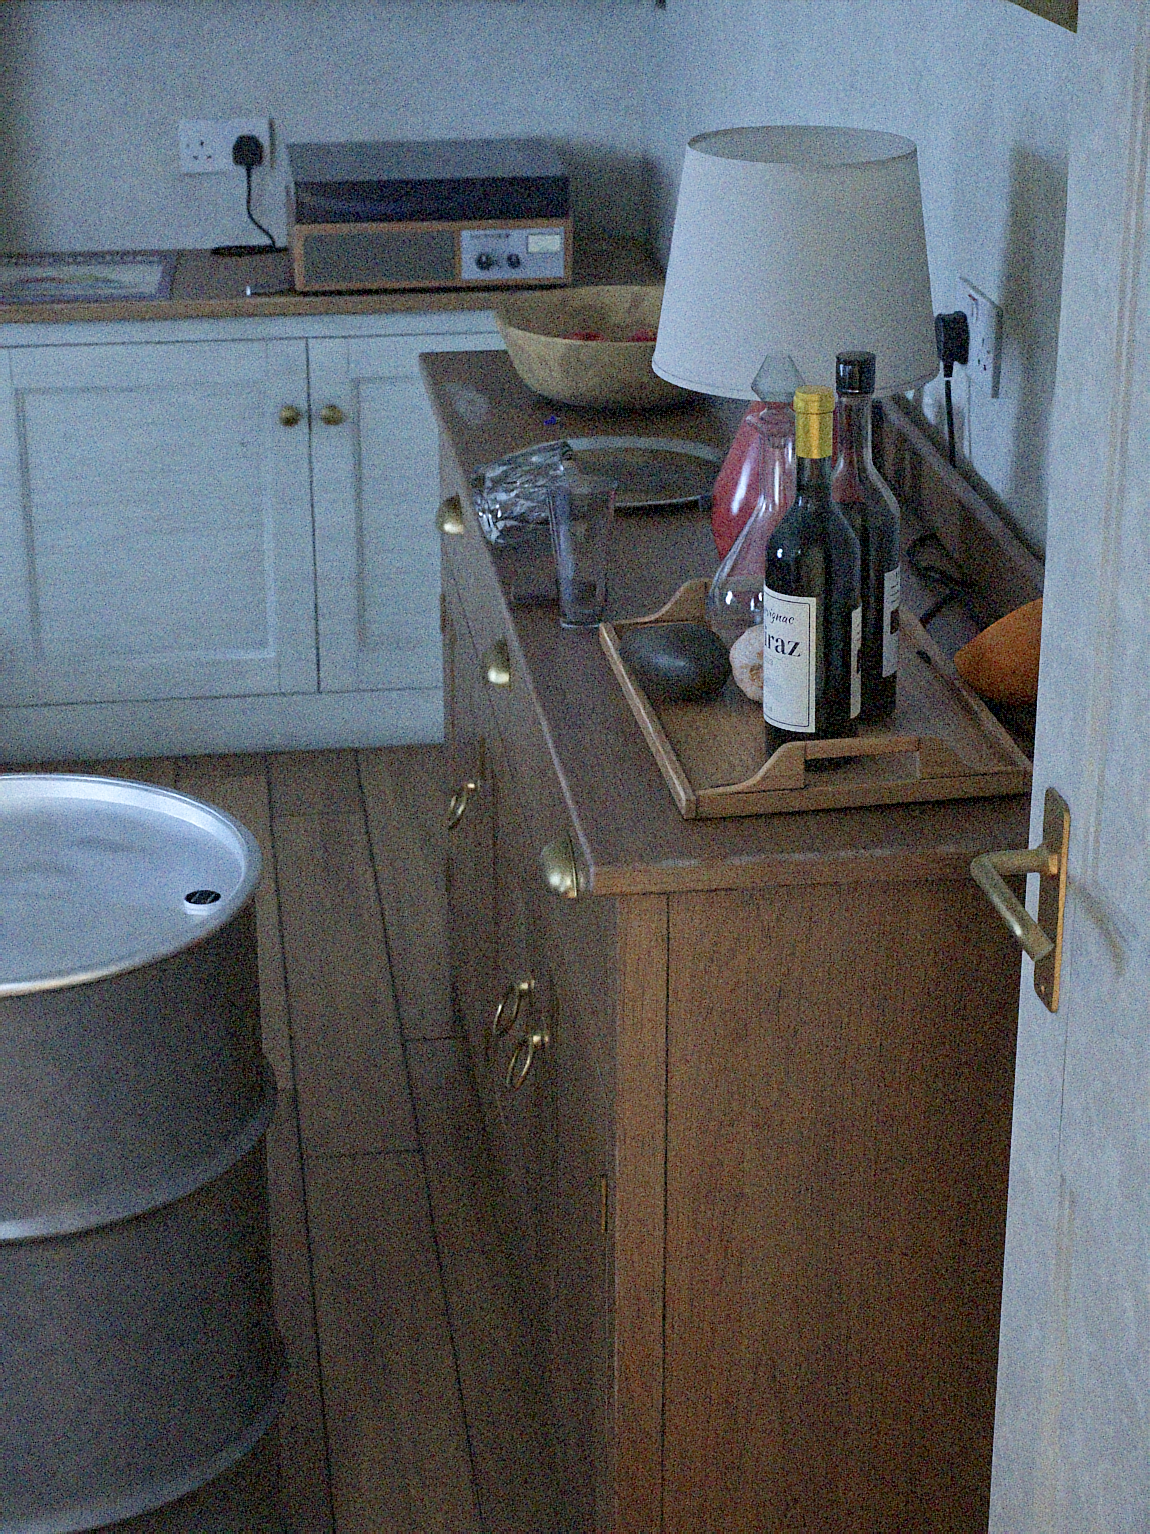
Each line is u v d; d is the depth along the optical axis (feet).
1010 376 9.220
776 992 7.484
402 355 15.373
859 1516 8.104
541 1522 9.668
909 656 8.501
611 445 10.675
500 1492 9.820
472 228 15.074
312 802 15.417
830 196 8.386
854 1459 8.033
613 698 8.313
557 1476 9.904
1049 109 8.664
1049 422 8.819
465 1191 11.669
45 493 15.416
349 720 16.071
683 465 10.452
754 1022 7.507
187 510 15.550
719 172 8.469
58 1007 7.937
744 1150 7.638
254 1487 9.003
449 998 13.098
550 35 16.161
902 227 8.530
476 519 9.928
